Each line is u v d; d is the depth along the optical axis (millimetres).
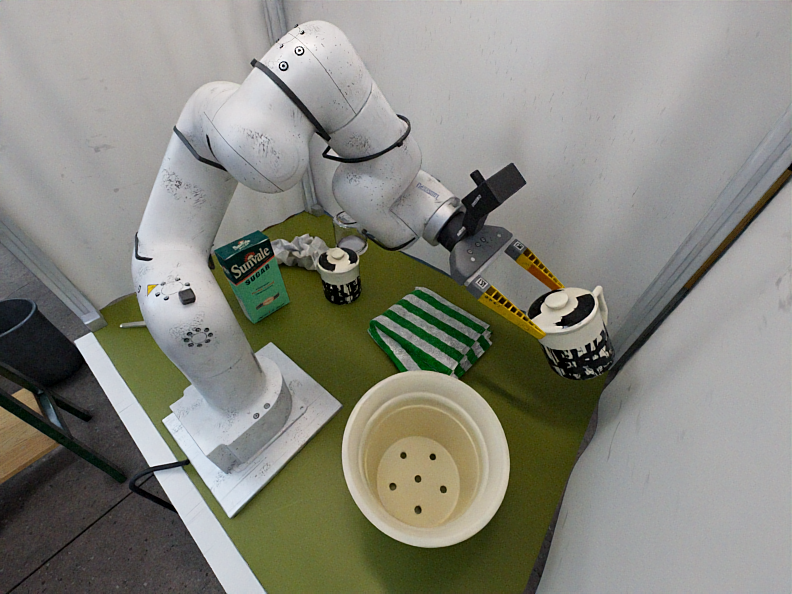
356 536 416
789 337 202
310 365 601
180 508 438
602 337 402
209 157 350
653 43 375
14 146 505
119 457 1193
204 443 416
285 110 269
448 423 456
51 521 1049
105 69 547
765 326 226
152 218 369
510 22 446
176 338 320
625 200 471
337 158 354
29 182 537
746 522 163
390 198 393
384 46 579
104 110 564
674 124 395
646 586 203
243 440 434
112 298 711
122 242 680
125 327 656
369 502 328
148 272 348
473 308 715
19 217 541
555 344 408
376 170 363
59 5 478
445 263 788
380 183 374
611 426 434
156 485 1129
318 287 756
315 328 666
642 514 256
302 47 259
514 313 405
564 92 448
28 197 544
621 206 478
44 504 1083
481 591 381
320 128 298
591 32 397
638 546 239
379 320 635
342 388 568
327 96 280
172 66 609
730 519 173
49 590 931
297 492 451
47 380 1372
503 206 606
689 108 380
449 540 300
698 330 355
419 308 667
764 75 338
